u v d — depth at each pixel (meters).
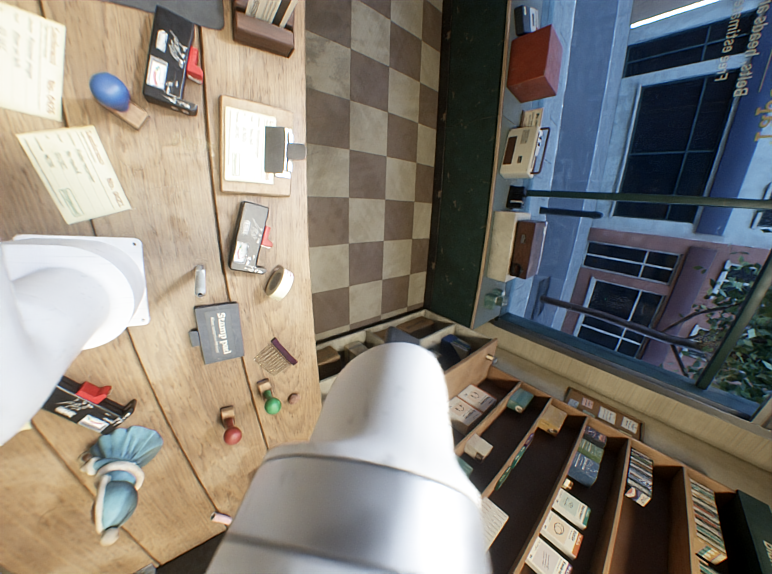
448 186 1.797
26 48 0.166
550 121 3.033
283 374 0.490
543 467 1.064
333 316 1.686
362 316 1.852
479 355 1.509
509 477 1.032
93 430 0.279
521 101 1.419
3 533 0.243
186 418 0.385
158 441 0.353
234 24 0.252
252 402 0.463
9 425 0.093
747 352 2.447
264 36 0.268
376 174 1.553
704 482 0.799
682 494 0.767
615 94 5.472
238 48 0.278
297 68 0.331
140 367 0.322
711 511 0.695
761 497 0.783
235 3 0.237
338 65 1.170
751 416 0.896
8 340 0.092
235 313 0.383
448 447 0.067
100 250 0.225
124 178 0.252
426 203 1.918
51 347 0.127
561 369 1.777
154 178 0.272
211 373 0.395
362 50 1.215
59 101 0.194
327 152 1.308
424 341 1.691
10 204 0.194
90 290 0.193
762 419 0.853
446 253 1.955
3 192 0.188
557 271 5.437
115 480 0.267
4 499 0.239
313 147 1.250
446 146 1.722
